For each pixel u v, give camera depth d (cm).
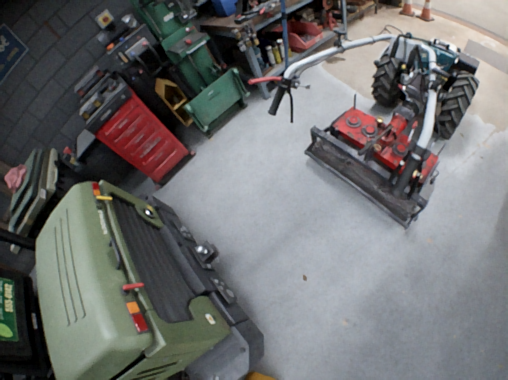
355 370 95.3
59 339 46.1
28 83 108.0
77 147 140.1
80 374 40.0
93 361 41.3
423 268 108.5
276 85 217.3
